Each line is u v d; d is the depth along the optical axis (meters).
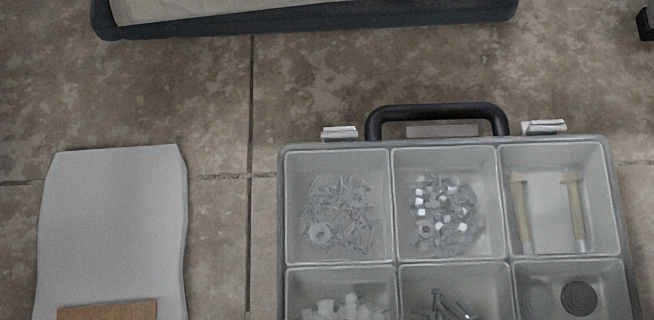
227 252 0.606
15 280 0.602
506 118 0.609
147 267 0.590
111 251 0.595
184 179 0.621
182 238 0.599
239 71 0.669
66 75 0.672
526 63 0.665
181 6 0.623
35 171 0.637
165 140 0.645
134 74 0.670
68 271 0.590
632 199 0.615
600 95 0.651
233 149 0.640
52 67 0.675
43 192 0.618
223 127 0.648
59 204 0.613
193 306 0.590
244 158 0.637
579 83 0.656
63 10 0.698
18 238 0.615
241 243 0.609
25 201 0.627
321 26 0.665
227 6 0.625
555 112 0.646
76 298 0.581
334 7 0.647
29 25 0.693
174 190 0.614
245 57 0.674
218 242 0.609
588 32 0.676
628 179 0.621
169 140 0.645
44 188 0.619
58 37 0.687
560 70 0.662
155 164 0.625
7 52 0.682
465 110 0.611
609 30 0.676
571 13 0.684
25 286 0.599
